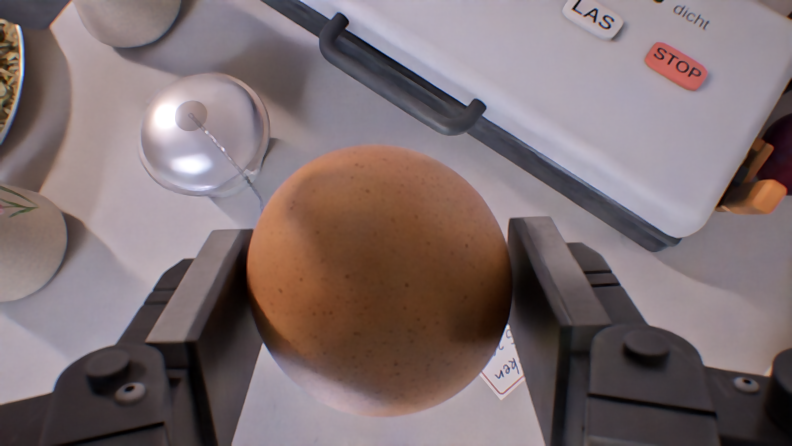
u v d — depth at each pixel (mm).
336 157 94
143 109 442
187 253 412
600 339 73
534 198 419
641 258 406
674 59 353
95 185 426
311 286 85
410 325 85
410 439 377
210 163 361
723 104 348
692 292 399
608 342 73
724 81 352
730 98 349
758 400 70
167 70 450
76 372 72
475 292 90
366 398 93
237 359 98
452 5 369
